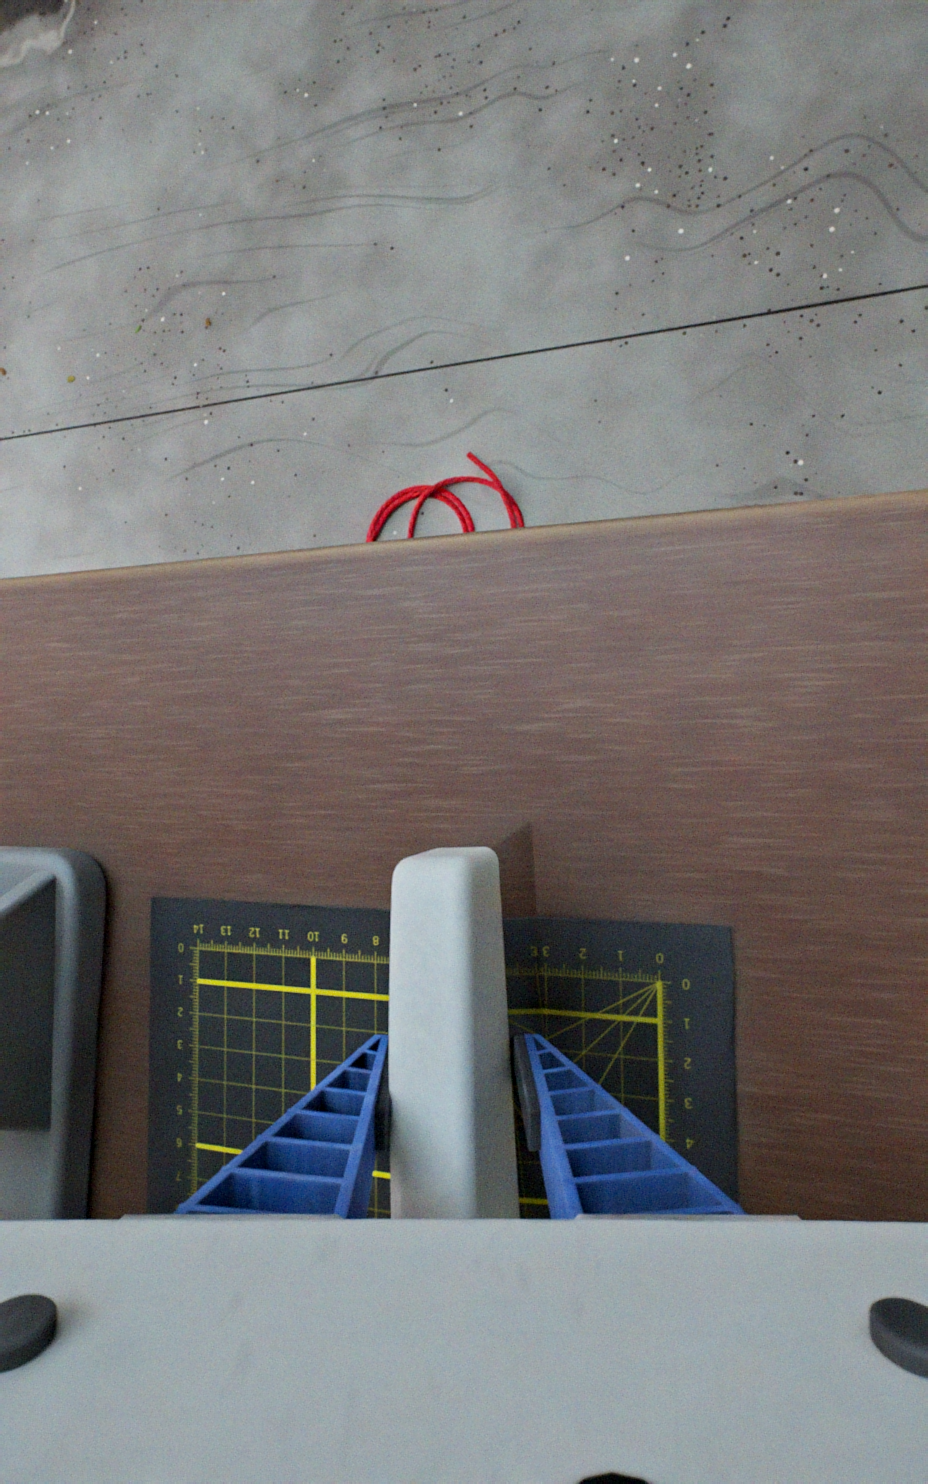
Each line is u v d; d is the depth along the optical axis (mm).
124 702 277
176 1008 261
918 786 202
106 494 1461
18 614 293
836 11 1121
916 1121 198
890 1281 70
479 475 1244
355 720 250
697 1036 212
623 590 227
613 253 1198
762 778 213
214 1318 66
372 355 1311
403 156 1313
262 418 1369
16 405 1537
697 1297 68
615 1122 127
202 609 269
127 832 274
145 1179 264
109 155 1499
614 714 226
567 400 1208
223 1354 62
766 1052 209
